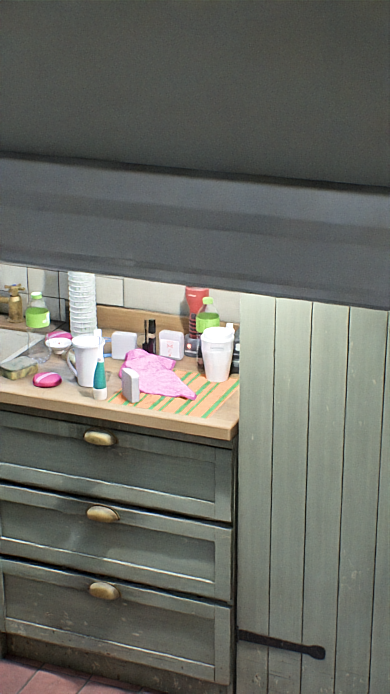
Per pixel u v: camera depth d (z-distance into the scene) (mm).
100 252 868
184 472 3410
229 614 3500
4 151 882
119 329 3947
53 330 3953
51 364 3684
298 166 808
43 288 4013
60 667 3852
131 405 3410
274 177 814
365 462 3213
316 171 805
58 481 3567
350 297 817
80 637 3724
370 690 3434
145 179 828
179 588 3534
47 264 902
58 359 3720
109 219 855
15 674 3821
